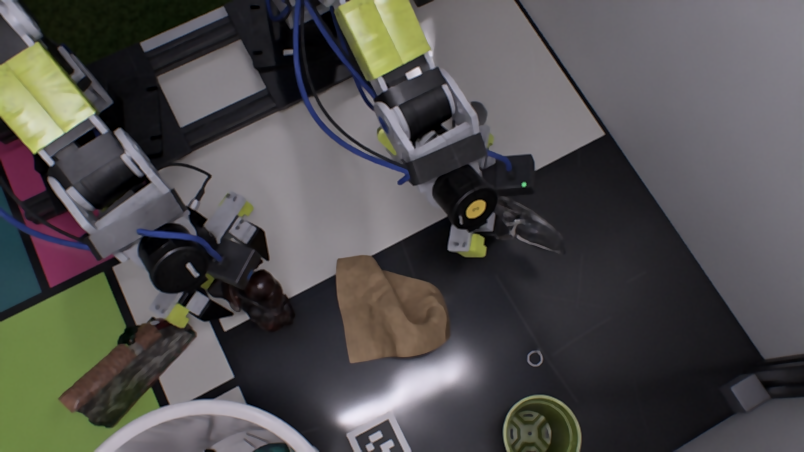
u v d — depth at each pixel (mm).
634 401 879
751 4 627
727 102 722
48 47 702
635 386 885
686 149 833
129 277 923
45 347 894
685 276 929
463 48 1034
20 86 577
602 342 902
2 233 940
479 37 1040
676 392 883
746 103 696
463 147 656
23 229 619
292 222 948
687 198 883
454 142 661
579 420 871
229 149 981
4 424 865
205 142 972
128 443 623
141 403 874
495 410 874
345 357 893
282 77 976
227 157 977
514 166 740
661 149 885
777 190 715
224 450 854
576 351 898
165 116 956
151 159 936
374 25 629
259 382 883
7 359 889
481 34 1041
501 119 998
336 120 996
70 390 735
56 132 591
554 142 988
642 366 893
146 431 625
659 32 773
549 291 922
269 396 878
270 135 988
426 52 649
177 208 623
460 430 867
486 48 1034
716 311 915
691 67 750
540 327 907
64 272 924
